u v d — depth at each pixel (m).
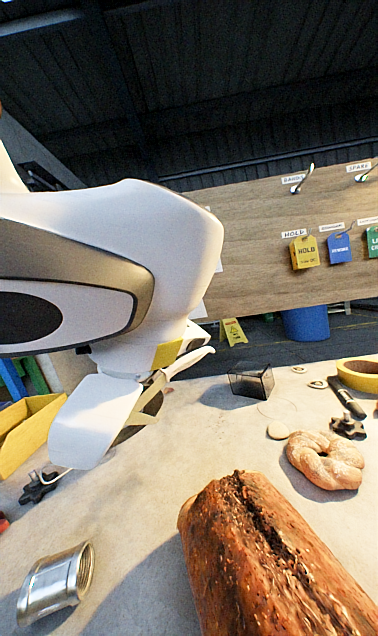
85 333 0.093
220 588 0.111
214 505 0.150
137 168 4.300
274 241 0.480
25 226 0.068
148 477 0.277
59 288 0.072
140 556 0.193
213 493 0.160
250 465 0.271
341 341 2.283
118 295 0.089
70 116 3.458
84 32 2.491
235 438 0.323
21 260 0.063
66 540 0.217
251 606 0.098
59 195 0.083
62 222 0.077
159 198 0.093
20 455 0.342
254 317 4.687
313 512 0.207
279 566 0.110
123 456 0.322
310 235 0.438
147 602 0.163
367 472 0.238
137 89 3.213
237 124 4.098
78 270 0.074
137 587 0.173
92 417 0.148
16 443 0.341
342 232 0.441
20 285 0.065
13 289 0.065
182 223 0.100
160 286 0.117
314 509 0.209
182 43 2.742
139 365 0.165
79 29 2.459
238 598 0.103
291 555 0.112
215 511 0.145
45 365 1.203
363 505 0.206
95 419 0.147
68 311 0.080
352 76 3.425
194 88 3.316
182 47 2.786
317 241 0.478
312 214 0.466
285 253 0.485
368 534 0.183
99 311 0.089
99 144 4.088
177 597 0.164
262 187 0.457
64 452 0.145
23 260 0.063
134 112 3.179
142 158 4.259
